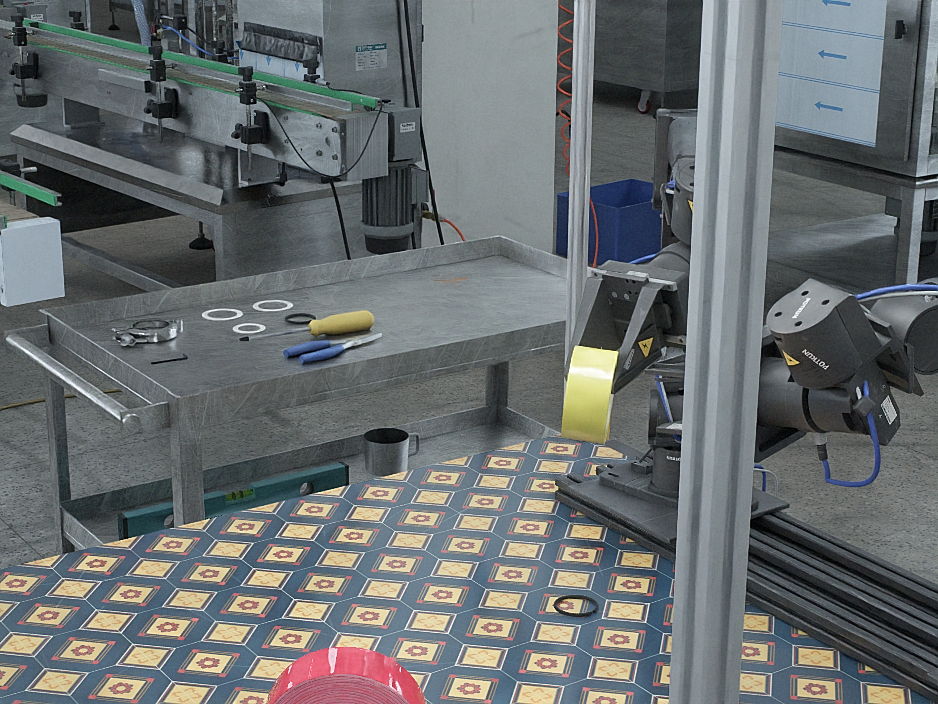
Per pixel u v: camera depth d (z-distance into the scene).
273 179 4.915
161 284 5.147
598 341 1.625
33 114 7.187
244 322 2.699
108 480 4.149
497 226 5.633
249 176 4.908
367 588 1.896
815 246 5.625
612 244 6.007
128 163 5.191
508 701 1.662
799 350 1.361
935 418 4.609
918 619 1.776
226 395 2.299
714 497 0.628
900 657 1.692
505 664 1.733
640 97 9.467
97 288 5.748
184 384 2.414
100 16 12.676
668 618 1.832
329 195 4.998
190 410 2.271
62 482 2.731
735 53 0.579
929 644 1.752
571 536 2.033
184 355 2.533
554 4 5.534
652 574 1.935
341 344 2.579
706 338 0.621
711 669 0.651
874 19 4.848
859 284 5.190
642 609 1.852
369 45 4.966
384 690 1.421
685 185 1.600
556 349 2.609
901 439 4.456
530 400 4.720
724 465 0.626
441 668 1.724
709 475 0.627
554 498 2.142
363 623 1.816
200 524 2.057
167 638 1.780
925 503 4.054
